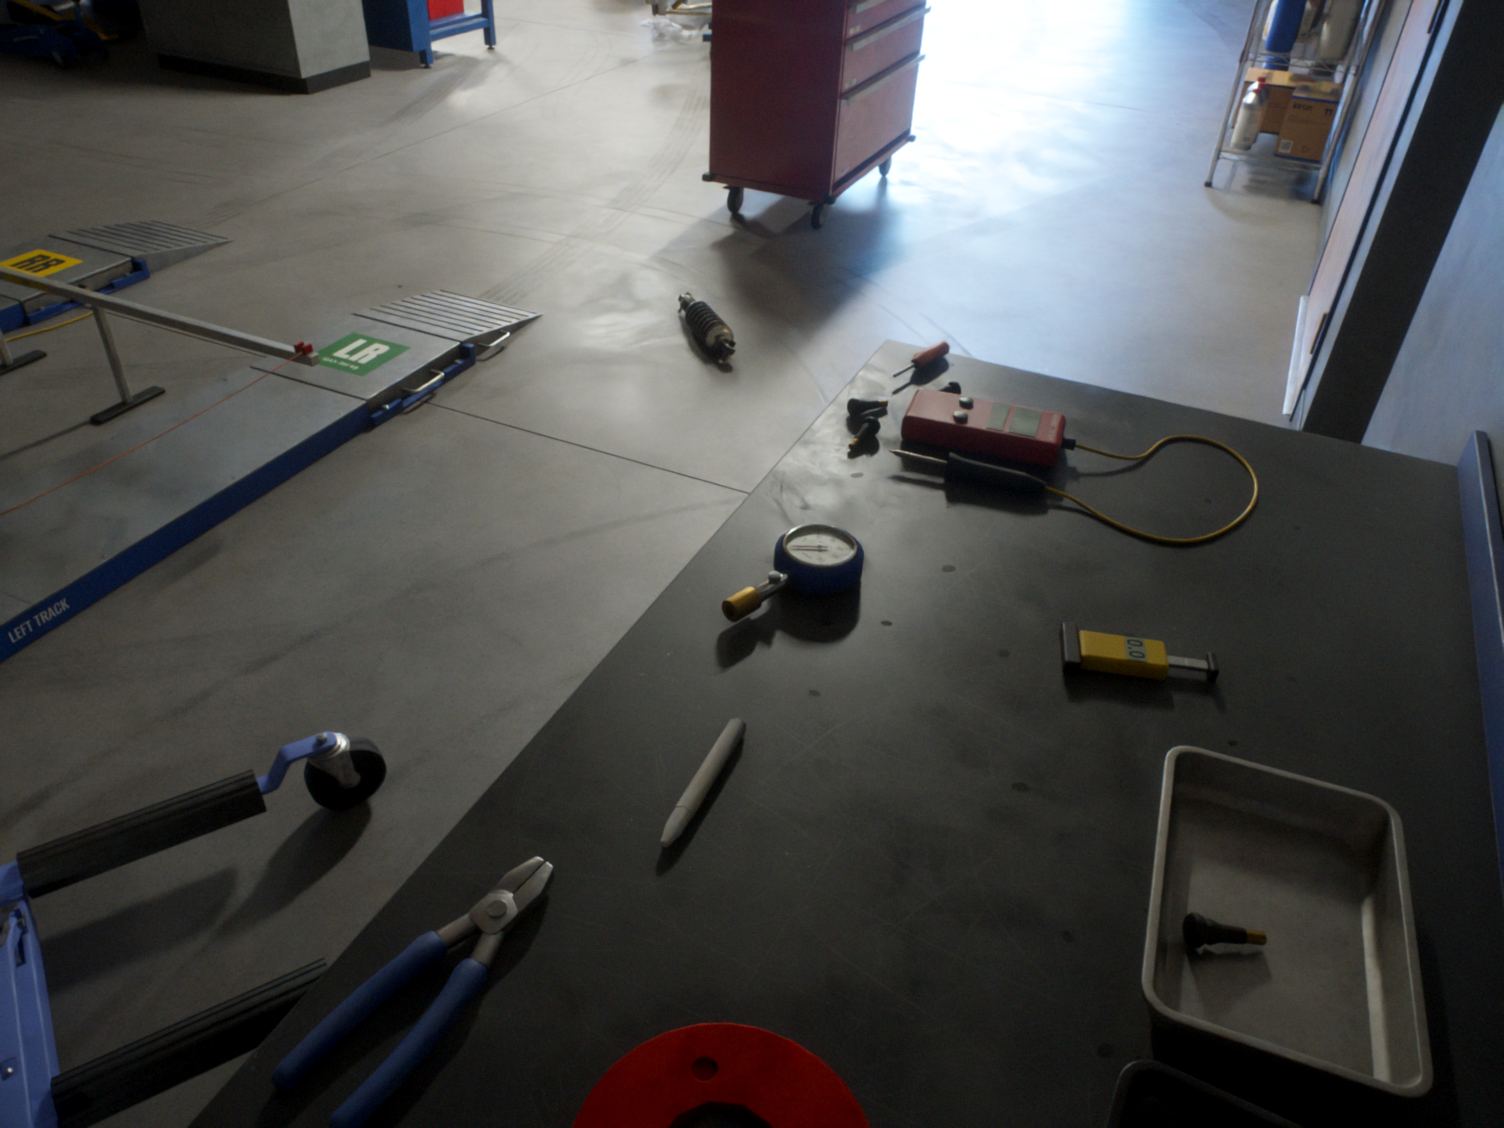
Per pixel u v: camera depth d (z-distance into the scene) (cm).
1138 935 63.7
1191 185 474.6
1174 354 336.6
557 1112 54.2
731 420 292.8
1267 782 70.7
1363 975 61.9
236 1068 146.3
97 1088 131.4
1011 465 105.8
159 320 261.2
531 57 618.1
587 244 391.3
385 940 61.6
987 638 84.8
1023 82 615.6
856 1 366.4
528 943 61.8
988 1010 59.5
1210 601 89.7
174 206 405.9
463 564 237.3
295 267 364.4
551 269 371.5
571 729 75.3
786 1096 54.3
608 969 60.6
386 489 259.6
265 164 448.9
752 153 399.2
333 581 230.8
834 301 359.1
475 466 269.3
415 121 507.1
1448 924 65.2
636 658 81.4
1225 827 70.3
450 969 60.3
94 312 270.4
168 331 322.5
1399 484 105.8
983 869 67.1
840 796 71.4
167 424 265.5
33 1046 138.0
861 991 60.2
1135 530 96.9
